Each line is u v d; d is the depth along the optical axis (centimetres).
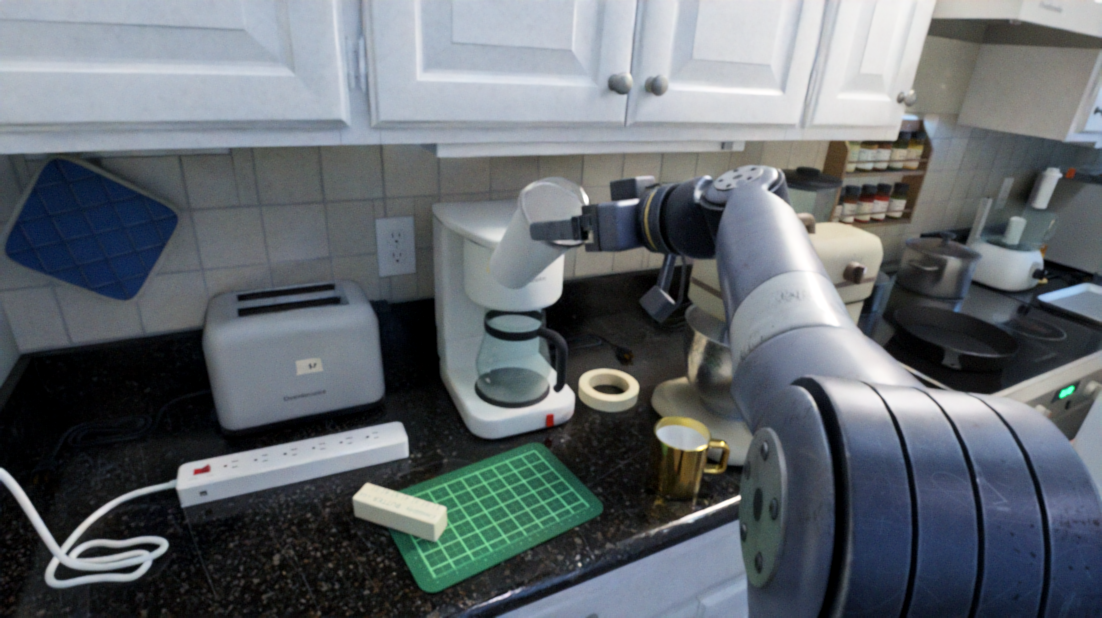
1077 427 143.6
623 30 77.9
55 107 53.9
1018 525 15.6
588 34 76.4
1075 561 15.2
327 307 88.6
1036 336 142.6
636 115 84.3
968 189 193.3
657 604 84.9
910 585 15.7
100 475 78.5
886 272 181.0
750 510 21.6
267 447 86.6
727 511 81.4
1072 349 136.9
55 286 85.9
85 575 64.0
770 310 31.7
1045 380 123.4
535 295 85.5
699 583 88.2
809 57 95.0
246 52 59.8
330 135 68.2
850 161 150.2
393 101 68.1
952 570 15.4
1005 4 96.7
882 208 166.7
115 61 55.1
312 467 80.3
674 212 50.8
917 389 19.9
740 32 86.8
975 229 183.4
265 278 99.9
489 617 65.5
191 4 55.7
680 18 81.8
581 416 99.4
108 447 83.9
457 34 68.4
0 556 65.2
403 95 68.3
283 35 60.7
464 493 80.2
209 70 58.8
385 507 72.4
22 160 78.1
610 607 79.2
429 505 73.3
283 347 84.9
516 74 74.2
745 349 31.0
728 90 90.4
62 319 88.2
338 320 87.8
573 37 75.2
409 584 66.4
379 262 108.5
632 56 81.2
